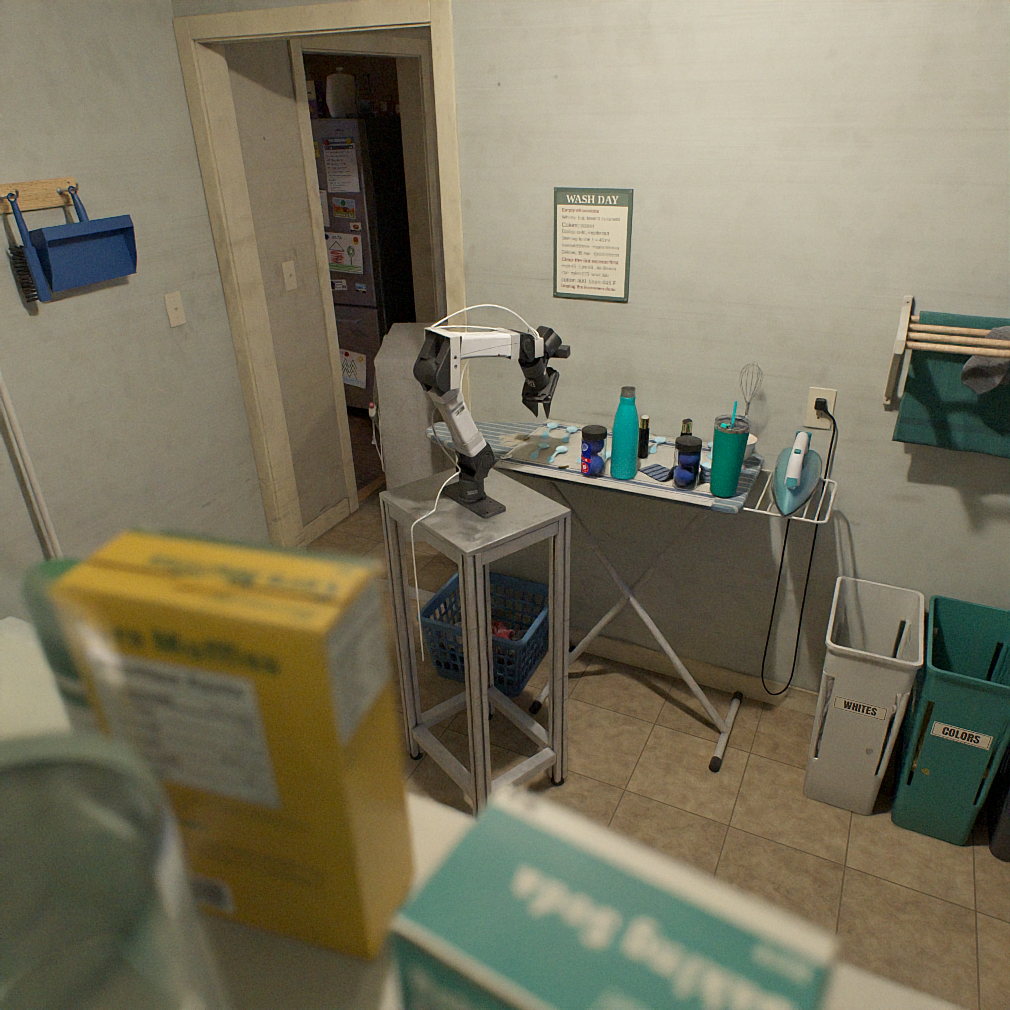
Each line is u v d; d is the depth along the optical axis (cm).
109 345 255.3
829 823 220.1
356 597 23.6
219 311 294.1
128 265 247.9
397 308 482.3
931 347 168.2
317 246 333.9
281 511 335.4
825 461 221.7
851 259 197.1
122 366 261.1
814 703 255.8
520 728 241.0
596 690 271.7
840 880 204.2
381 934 28.8
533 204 227.6
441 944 17.1
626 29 197.5
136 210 255.0
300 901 28.1
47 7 218.4
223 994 21.7
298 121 311.8
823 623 243.4
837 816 222.1
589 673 279.8
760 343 215.8
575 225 223.7
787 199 197.7
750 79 190.2
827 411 213.4
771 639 254.1
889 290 196.2
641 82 201.2
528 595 292.3
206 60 259.4
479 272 244.6
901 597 224.2
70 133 230.8
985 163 176.9
